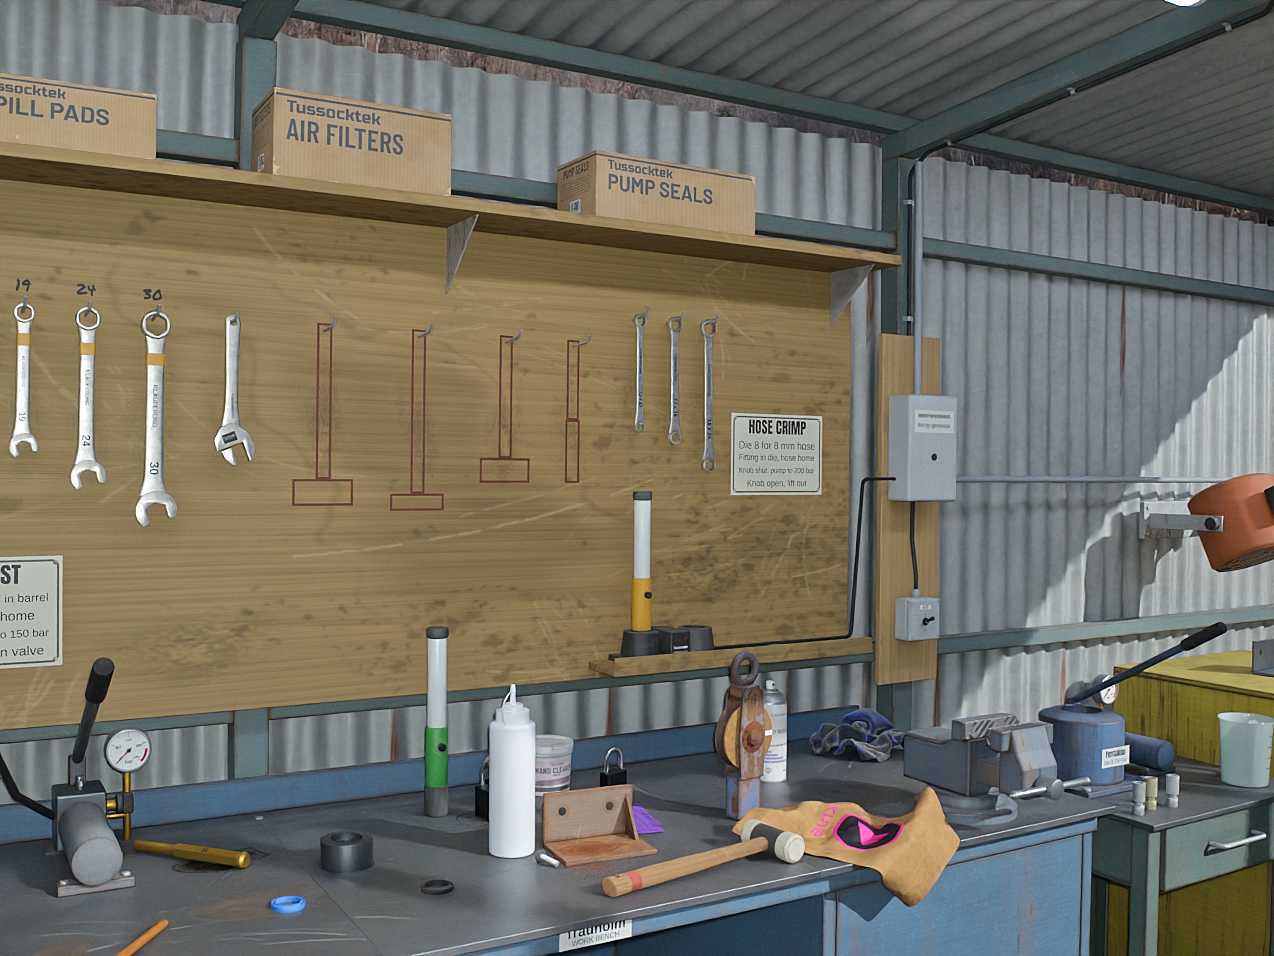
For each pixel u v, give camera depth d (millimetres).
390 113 1951
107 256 1870
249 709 2022
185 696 1935
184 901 1594
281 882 1676
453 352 2169
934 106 2766
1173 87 2660
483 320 2198
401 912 1572
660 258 2392
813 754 2473
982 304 2973
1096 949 3031
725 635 2479
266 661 2002
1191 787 2594
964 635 2898
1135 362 3284
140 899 1597
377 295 2096
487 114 2306
